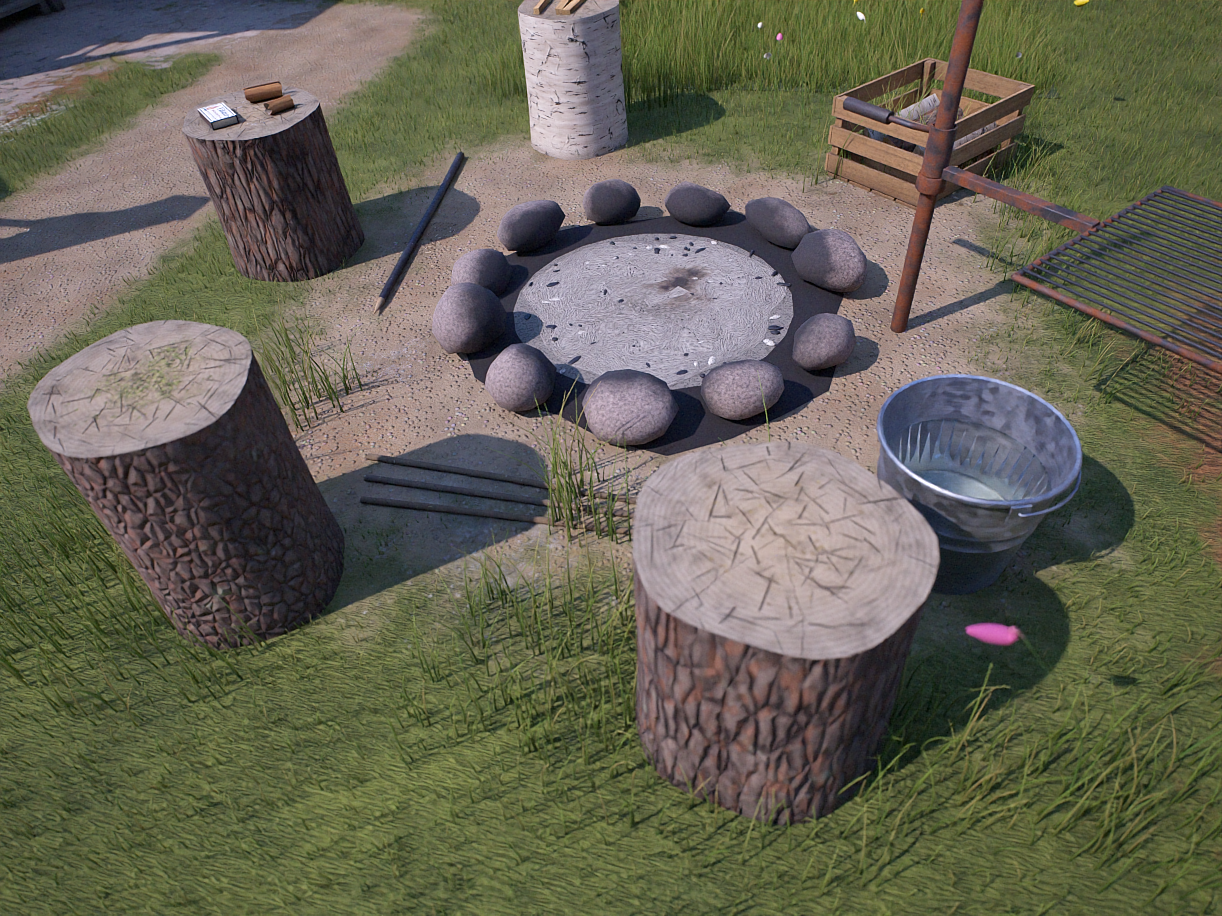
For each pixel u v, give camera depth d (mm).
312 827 1069
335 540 1378
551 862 1018
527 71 2438
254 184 1917
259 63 3409
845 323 1631
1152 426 1515
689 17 3091
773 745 911
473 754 1129
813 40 2965
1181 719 1102
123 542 1132
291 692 1218
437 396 1711
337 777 1117
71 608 1318
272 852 1049
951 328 1773
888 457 1154
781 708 853
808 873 991
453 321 1710
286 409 1711
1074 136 2426
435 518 1457
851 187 2278
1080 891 958
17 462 1640
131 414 1055
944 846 1004
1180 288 1829
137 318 2009
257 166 1886
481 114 2843
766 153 2472
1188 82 2665
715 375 1530
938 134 1464
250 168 1890
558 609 1297
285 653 1269
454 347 1741
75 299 2094
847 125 2263
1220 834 994
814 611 817
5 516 1529
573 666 1131
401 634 1281
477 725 1160
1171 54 2852
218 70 3376
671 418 1521
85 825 1090
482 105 2905
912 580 837
